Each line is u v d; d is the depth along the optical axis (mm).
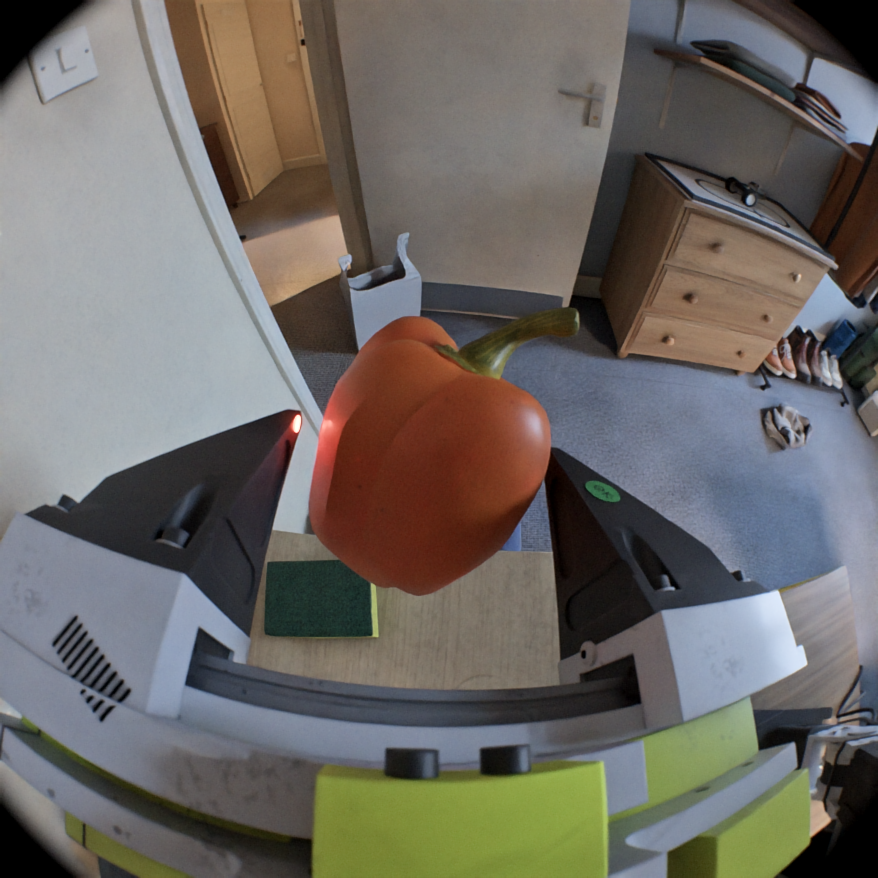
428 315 1612
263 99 2209
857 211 610
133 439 359
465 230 1229
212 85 1577
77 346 256
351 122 888
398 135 926
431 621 309
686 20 448
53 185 159
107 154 209
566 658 76
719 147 857
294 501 865
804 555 963
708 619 51
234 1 1144
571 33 535
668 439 1255
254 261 1986
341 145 990
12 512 179
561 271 1309
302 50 1850
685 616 51
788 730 204
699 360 1350
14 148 88
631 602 59
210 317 494
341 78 771
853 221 655
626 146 992
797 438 1165
